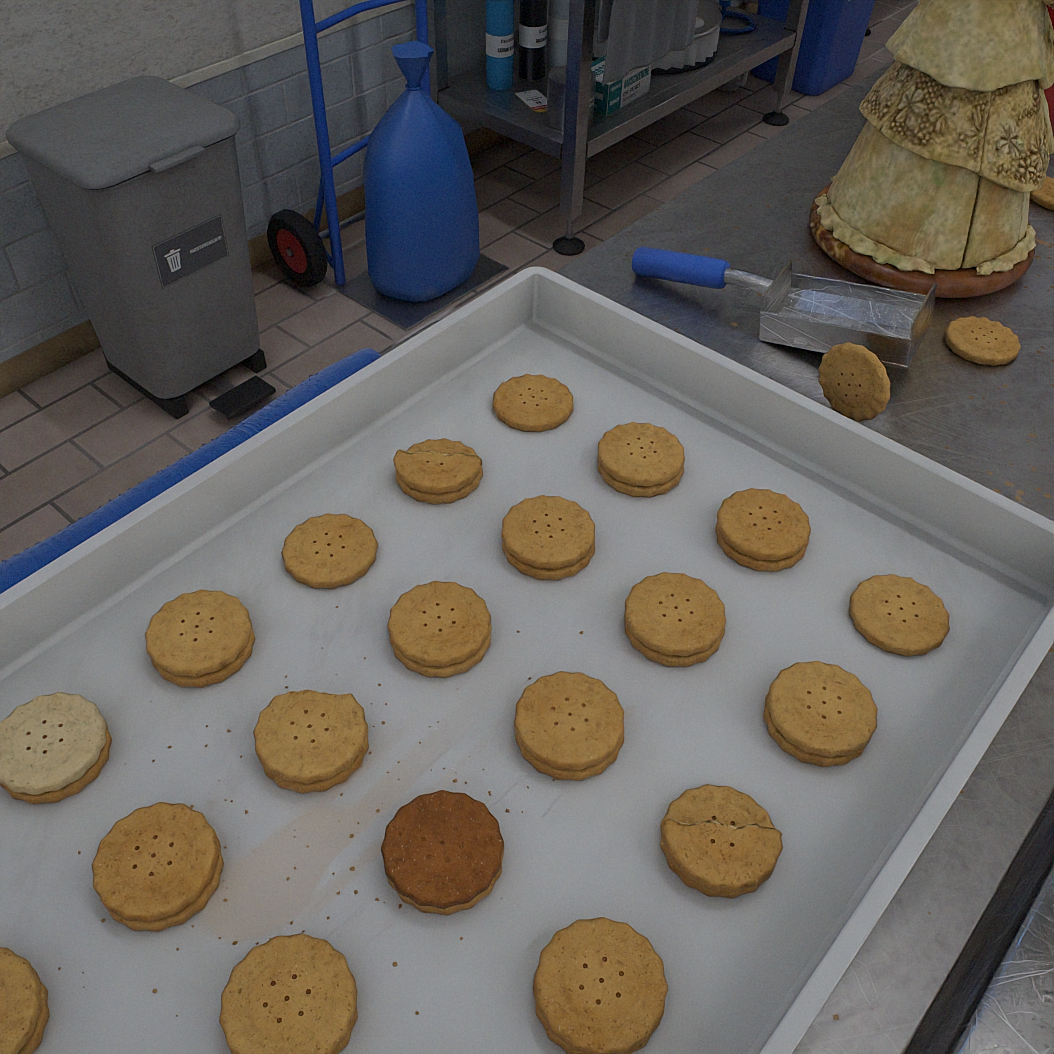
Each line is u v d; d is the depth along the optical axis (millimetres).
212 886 432
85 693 505
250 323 2035
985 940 509
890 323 717
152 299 1814
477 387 678
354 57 2311
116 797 466
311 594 552
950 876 452
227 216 1844
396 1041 396
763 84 3175
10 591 499
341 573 554
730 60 2633
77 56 1829
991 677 522
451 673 514
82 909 430
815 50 3017
